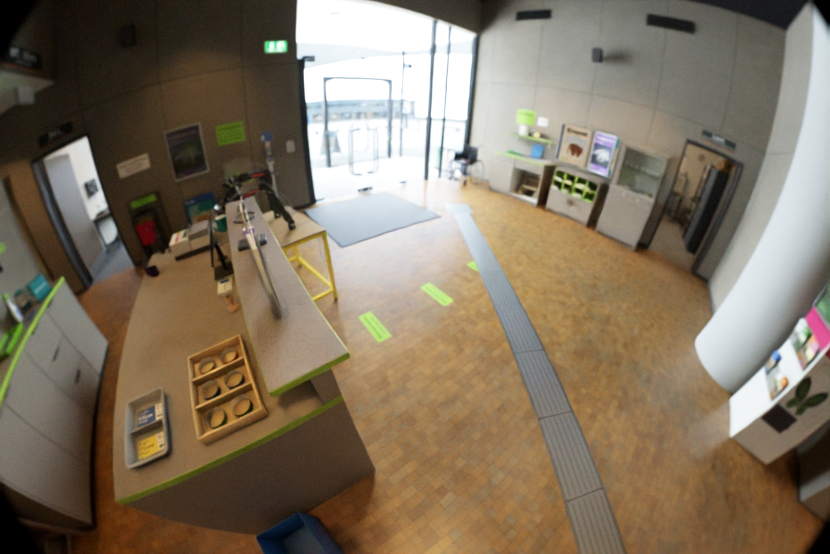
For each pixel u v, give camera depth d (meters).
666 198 3.161
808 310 0.614
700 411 1.243
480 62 4.788
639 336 2.009
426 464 1.209
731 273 2.095
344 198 4.610
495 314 2.254
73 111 0.959
